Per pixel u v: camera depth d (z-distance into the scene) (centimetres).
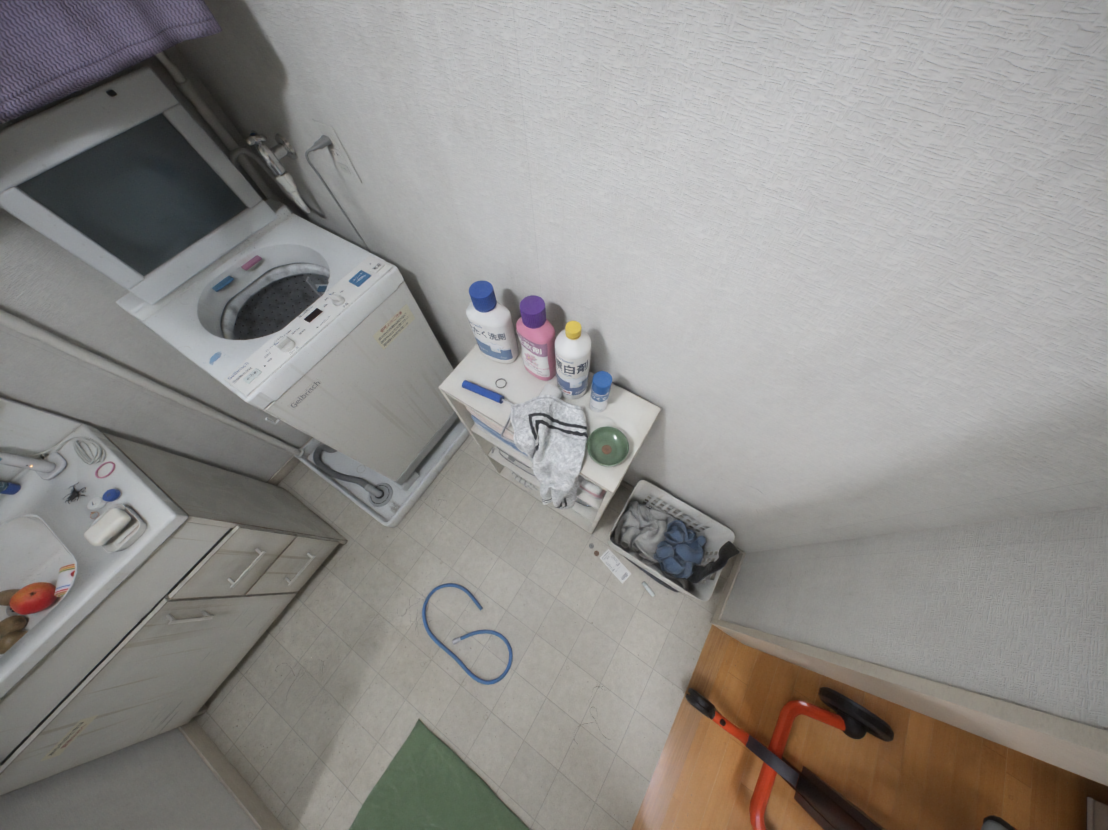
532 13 40.5
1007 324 38.9
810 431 69.3
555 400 86.0
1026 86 26.8
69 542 86.8
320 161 90.2
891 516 76.2
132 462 99.9
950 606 60.7
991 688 49.7
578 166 52.2
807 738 125.9
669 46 36.2
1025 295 36.2
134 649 96.1
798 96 34.0
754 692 132.0
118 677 96.1
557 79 44.5
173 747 121.5
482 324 82.2
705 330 63.7
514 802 121.0
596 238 60.9
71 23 46.6
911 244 38.1
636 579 149.6
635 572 150.8
